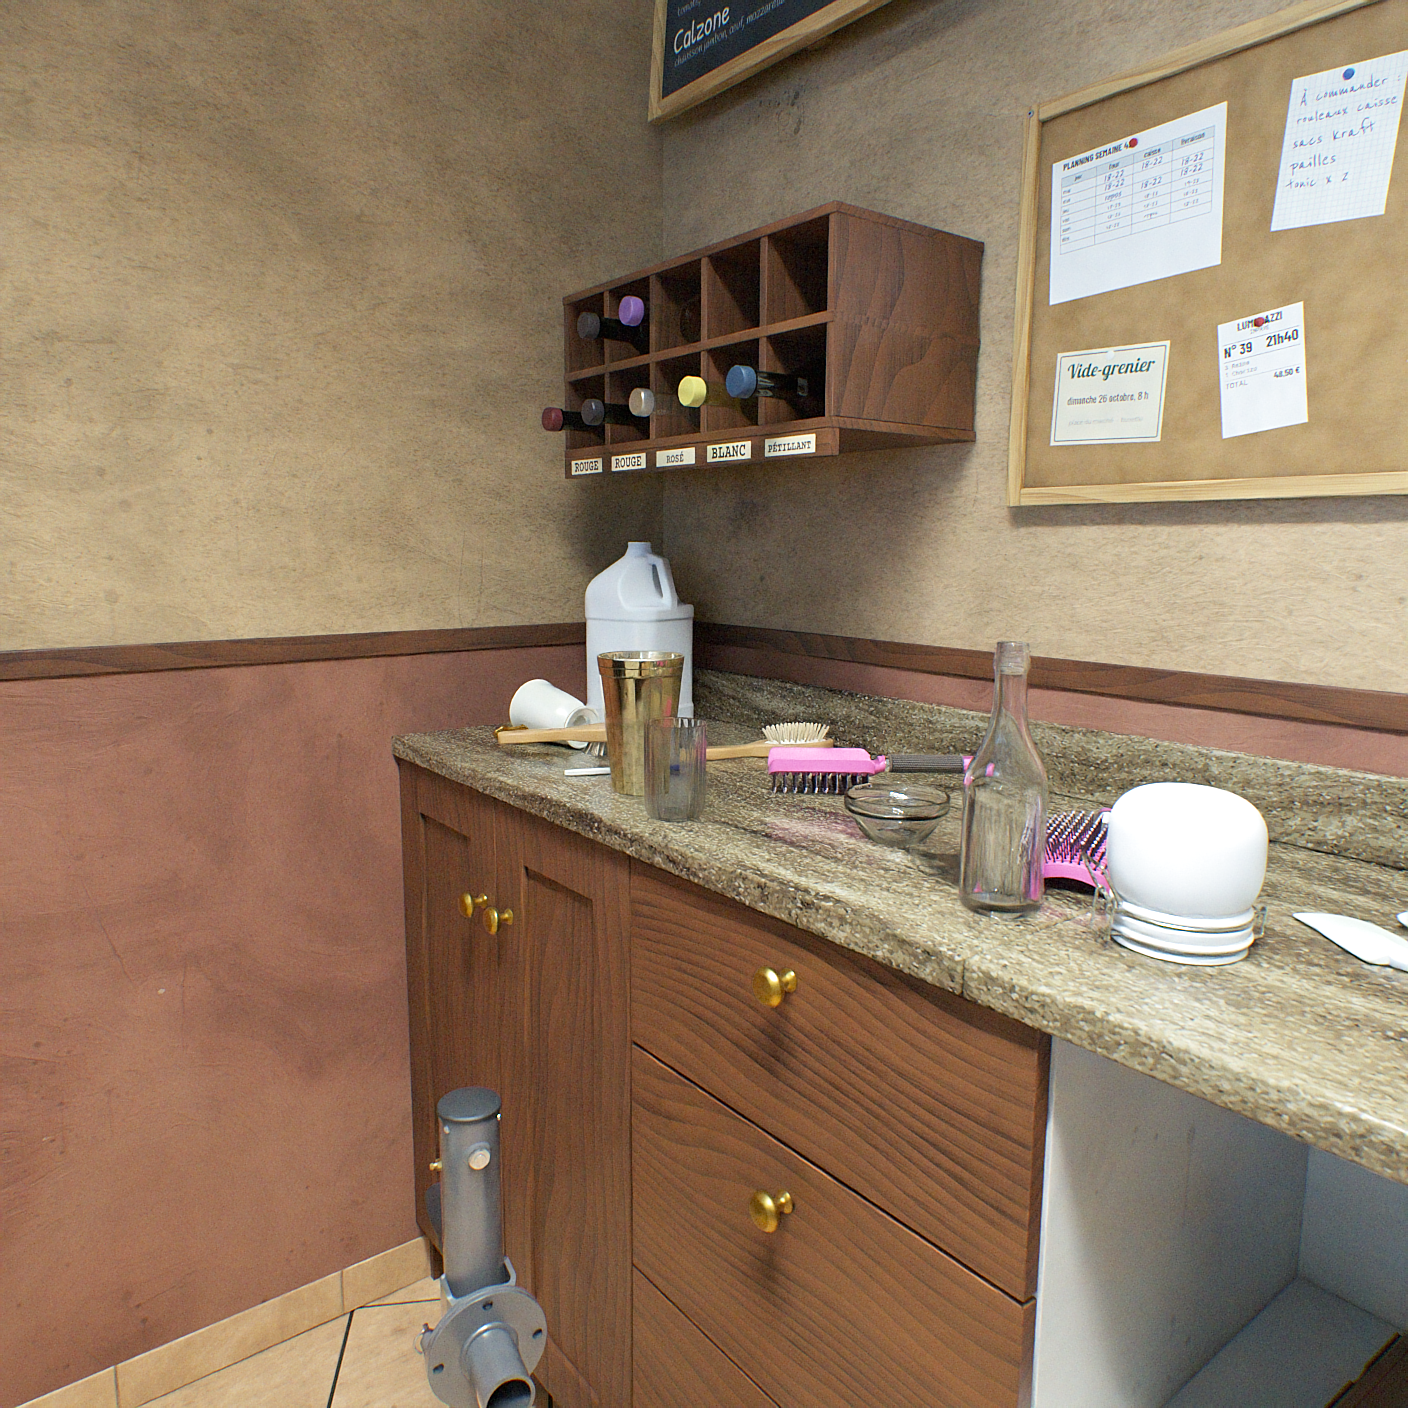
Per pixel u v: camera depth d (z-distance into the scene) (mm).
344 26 1391
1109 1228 780
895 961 775
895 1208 810
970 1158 746
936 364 1209
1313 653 992
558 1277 1300
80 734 1297
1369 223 912
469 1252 982
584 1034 1195
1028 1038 698
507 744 1479
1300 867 931
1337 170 927
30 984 1296
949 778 1278
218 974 1433
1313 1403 875
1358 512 952
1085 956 728
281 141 1360
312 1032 1525
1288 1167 982
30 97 1193
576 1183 1241
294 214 1380
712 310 1274
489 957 1362
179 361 1317
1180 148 1035
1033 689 1239
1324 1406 872
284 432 1405
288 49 1352
